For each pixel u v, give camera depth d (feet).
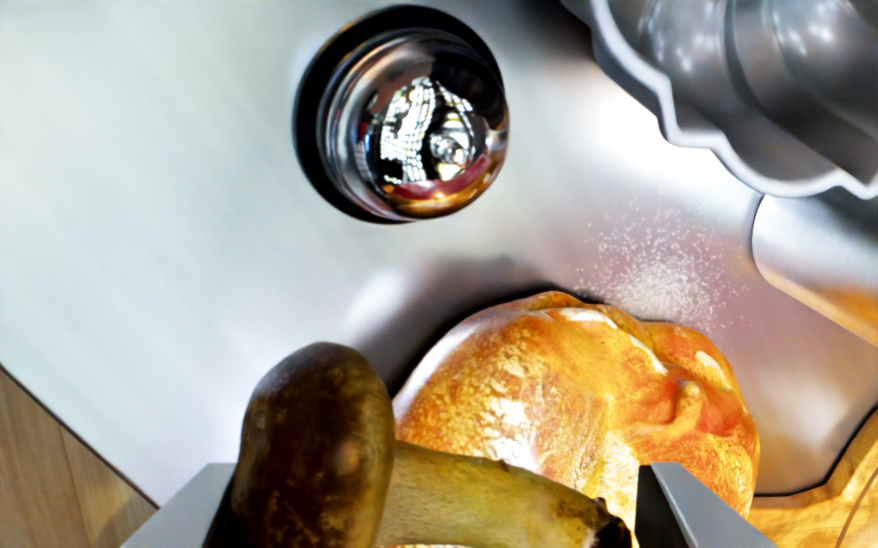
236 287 1.247
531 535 0.514
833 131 1.505
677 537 0.493
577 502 0.533
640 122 1.540
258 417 0.437
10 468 3.597
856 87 1.609
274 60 1.154
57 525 3.819
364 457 0.424
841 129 1.503
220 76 1.120
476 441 1.343
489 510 0.502
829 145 1.494
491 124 1.232
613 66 1.281
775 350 1.952
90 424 1.188
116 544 4.032
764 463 2.075
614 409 1.449
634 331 1.600
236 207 1.203
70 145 1.038
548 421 1.372
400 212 1.230
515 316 1.415
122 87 1.050
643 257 1.659
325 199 1.260
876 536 2.339
